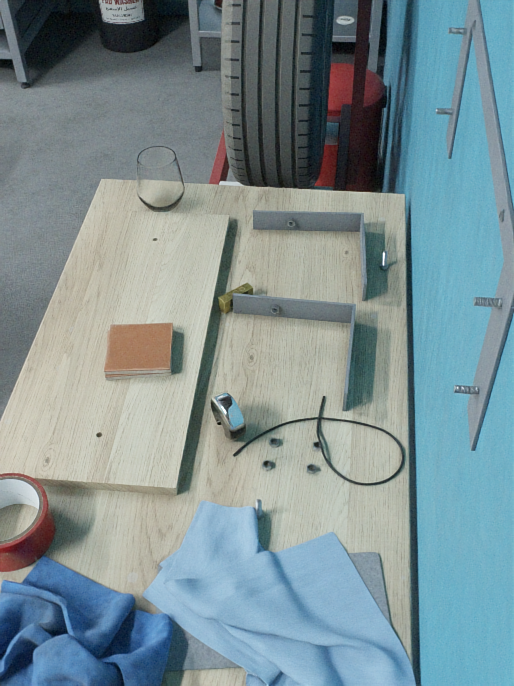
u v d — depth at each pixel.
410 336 1.398
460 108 0.957
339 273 1.442
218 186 1.628
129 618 0.998
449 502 0.834
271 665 0.956
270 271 1.450
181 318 1.347
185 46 3.732
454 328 0.883
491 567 0.608
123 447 1.169
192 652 0.978
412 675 0.956
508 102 0.666
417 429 1.185
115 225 1.519
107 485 1.131
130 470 1.141
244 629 0.986
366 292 1.407
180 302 1.373
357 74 1.984
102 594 1.029
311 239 1.508
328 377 1.276
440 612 0.844
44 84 3.520
